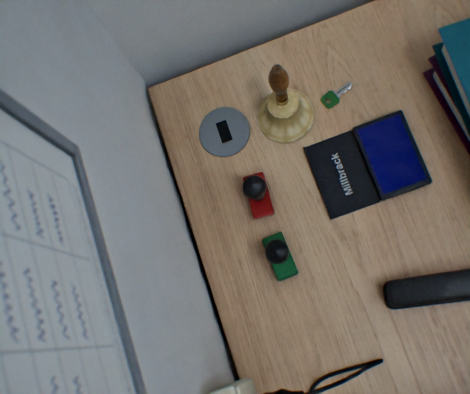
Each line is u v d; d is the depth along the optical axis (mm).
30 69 456
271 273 836
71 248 400
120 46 868
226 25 907
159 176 815
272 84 748
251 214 858
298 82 888
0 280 294
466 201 815
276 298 827
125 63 866
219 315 836
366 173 841
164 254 677
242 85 901
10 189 341
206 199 872
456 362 775
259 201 842
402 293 759
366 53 881
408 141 831
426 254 809
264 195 843
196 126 899
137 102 850
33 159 390
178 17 846
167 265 673
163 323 570
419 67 865
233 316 831
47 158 416
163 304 595
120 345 426
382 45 880
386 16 888
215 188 874
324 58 890
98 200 507
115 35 838
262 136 879
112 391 382
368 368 765
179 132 901
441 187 824
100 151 567
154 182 767
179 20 854
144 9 803
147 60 928
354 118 864
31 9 512
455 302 791
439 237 811
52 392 305
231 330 828
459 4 875
